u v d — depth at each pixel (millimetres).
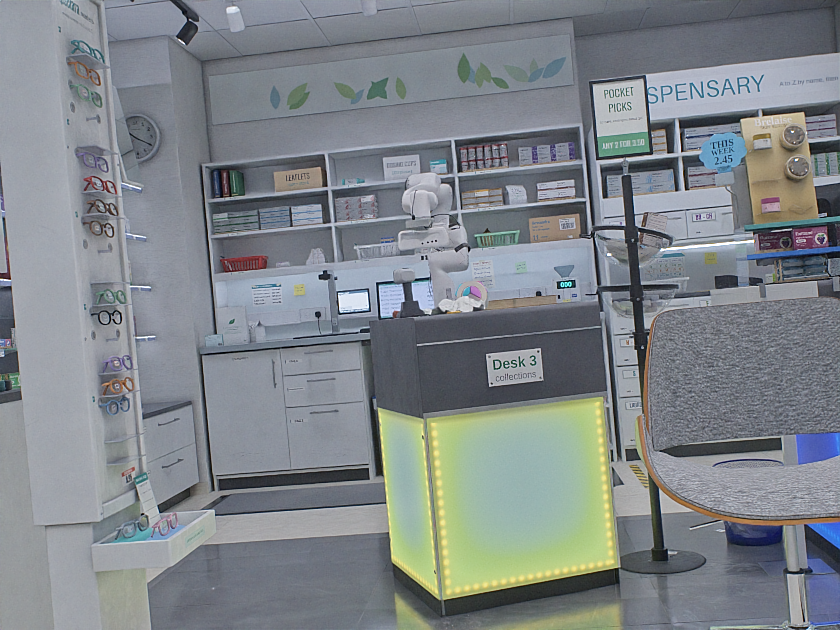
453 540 3209
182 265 6076
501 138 6410
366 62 6614
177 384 6090
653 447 2527
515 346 3281
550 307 3326
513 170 6260
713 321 2652
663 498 4737
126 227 5858
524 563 3283
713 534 3960
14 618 2472
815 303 2608
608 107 3627
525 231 6513
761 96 5733
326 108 6645
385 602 3427
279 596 3625
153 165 6086
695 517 4283
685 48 6879
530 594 3298
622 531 4148
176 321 6085
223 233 6477
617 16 6554
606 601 3214
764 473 2421
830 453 3373
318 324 6582
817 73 5700
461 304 3500
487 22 6423
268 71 6681
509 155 6517
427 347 3187
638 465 5712
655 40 6899
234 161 6438
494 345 3258
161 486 5438
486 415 3254
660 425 2580
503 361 3262
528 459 3296
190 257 6130
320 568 3984
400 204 6593
